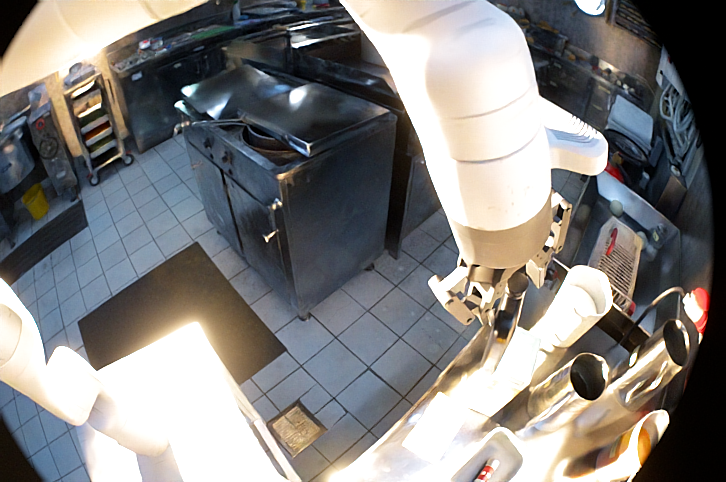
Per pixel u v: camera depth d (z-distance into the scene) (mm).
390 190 1698
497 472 448
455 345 1593
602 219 1003
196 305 1769
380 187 1507
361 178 1371
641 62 2146
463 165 155
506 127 131
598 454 419
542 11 2837
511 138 135
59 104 2389
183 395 638
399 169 1574
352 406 1404
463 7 119
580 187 2507
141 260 1994
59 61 78
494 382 456
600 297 560
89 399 350
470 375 594
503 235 182
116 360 1496
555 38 2682
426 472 470
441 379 595
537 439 480
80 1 58
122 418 421
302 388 1466
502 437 473
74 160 2848
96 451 505
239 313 1741
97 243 2105
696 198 739
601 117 2601
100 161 2577
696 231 671
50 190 2655
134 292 1816
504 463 458
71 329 1596
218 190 1603
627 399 439
